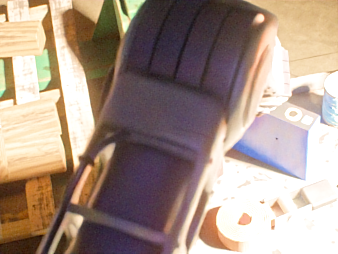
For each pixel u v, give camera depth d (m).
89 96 2.652
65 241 2.259
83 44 2.720
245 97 0.563
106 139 0.545
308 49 2.693
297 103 1.512
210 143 0.538
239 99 0.557
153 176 0.539
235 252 1.299
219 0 0.720
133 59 0.566
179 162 0.550
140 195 0.532
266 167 1.414
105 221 0.523
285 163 1.382
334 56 2.656
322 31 2.749
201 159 0.531
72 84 2.514
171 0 0.580
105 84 0.602
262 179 1.397
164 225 0.537
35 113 2.318
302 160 1.345
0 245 2.273
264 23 0.582
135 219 0.526
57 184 2.407
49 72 2.641
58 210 0.524
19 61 2.619
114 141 0.546
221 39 0.555
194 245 1.318
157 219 0.532
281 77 0.974
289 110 1.312
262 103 1.014
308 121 1.292
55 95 2.516
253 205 1.316
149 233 0.516
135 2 2.295
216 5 0.582
